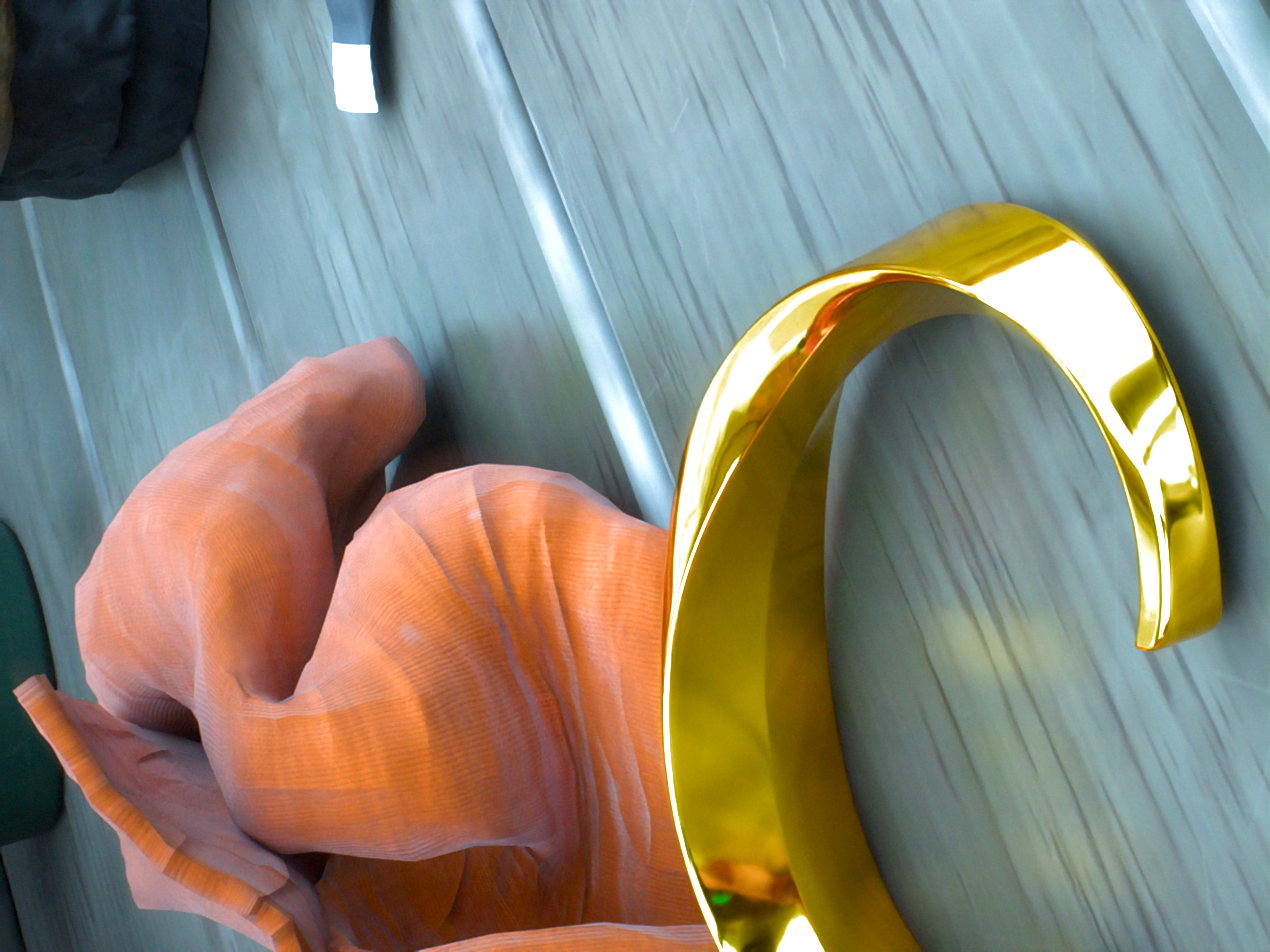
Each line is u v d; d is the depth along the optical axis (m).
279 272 0.366
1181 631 0.178
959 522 0.213
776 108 0.233
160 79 0.382
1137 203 0.187
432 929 0.257
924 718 0.222
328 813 0.244
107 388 0.464
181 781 0.278
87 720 0.270
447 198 0.305
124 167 0.401
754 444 0.215
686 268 0.252
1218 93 0.178
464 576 0.255
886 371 0.221
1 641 0.529
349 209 0.336
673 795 0.220
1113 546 0.195
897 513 0.222
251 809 0.248
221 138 0.384
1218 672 0.185
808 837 0.225
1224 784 0.185
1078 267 0.186
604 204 0.267
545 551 0.257
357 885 0.255
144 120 0.387
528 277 0.287
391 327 0.327
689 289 0.252
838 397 0.224
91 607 0.291
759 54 0.235
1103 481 0.195
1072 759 0.202
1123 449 0.179
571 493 0.259
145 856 0.234
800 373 0.210
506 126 0.289
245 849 0.249
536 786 0.253
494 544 0.256
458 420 0.310
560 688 0.260
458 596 0.253
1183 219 0.183
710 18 0.242
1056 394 0.199
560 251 0.281
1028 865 0.210
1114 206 0.190
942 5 0.207
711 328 0.249
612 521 0.256
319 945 0.237
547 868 0.262
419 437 0.323
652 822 0.259
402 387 0.301
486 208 0.295
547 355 0.284
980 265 0.190
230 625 0.258
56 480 0.511
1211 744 0.186
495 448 0.301
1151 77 0.184
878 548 0.226
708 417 0.217
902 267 0.195
